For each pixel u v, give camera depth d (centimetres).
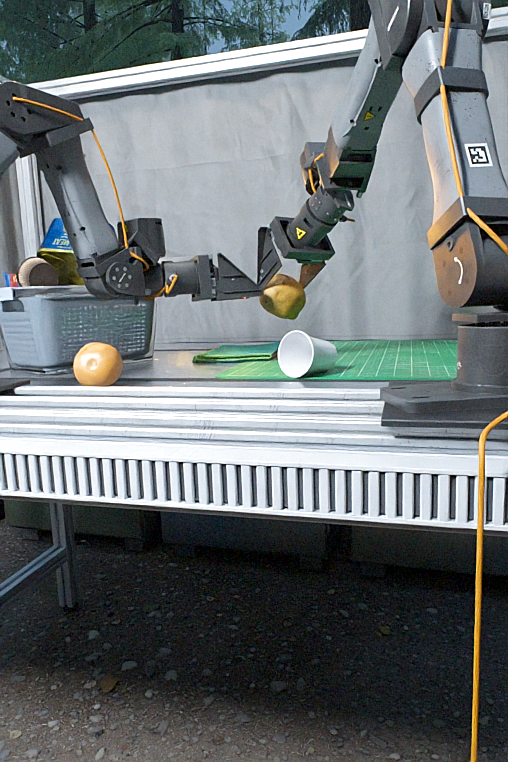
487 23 52.8
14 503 220.1
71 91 147.4
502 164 127.4
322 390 60.2
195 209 149.3
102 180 154.9
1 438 53.4
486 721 123.8
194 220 149.9
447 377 76.8
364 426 45.0
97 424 52.1
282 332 148.5
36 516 218.0
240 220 147.3
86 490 48.3
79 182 78.1
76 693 137.7
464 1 51.7
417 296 137.7
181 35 904.6
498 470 39.0
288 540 188.7
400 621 161.8
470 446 43.1
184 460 45.1
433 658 145.6
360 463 41.8
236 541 194.4
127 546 214.4
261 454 45.1
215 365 101.9
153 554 211.2
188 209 150.0
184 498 46.1
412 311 138.1
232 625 163.1
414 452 43.2
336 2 1226.4
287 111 138.4
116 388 66.8
